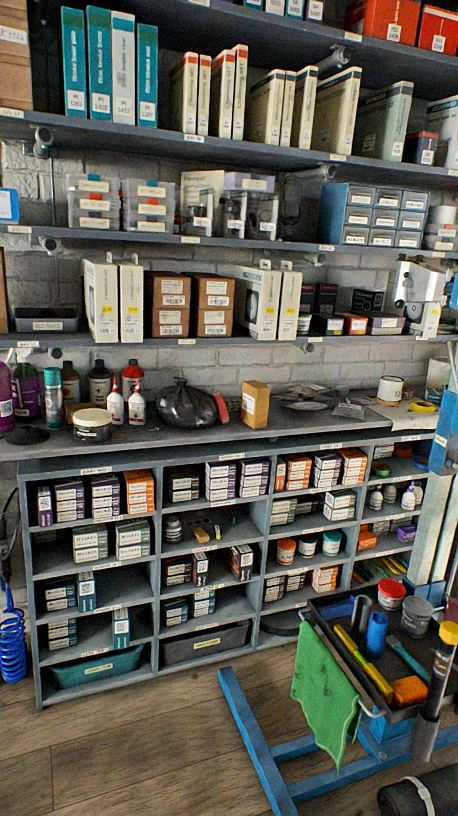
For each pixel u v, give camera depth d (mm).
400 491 2125
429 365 2133
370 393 2070
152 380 1790
